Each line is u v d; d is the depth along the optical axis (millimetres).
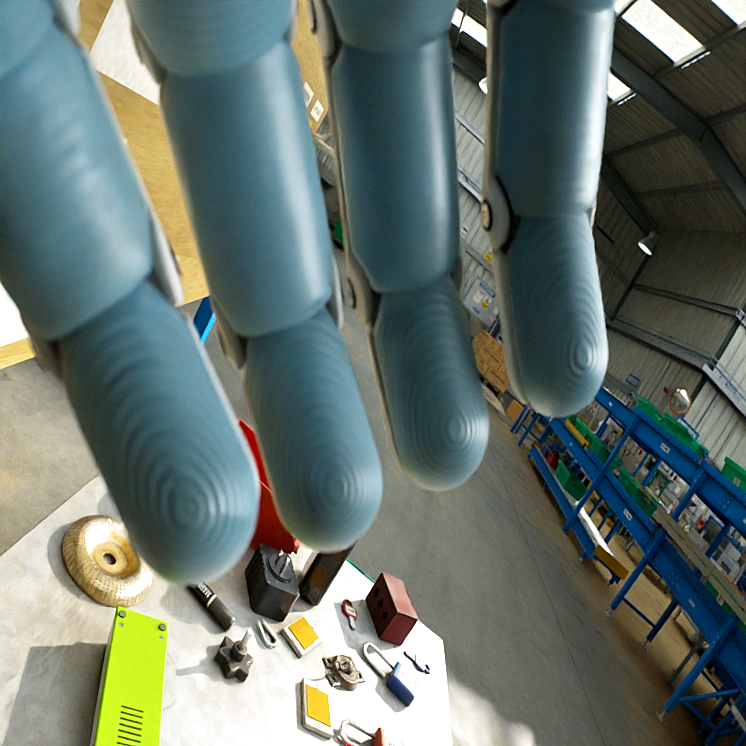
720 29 7518
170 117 50
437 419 68
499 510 5573
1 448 1682
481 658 2922
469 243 16669
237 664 591
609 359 15473
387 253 67
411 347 69
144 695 440
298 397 58
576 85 60
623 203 15970
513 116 64
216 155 50
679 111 9941
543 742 2664
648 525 5611
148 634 491
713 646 3954
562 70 59
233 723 543
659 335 13463
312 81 663
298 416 58
